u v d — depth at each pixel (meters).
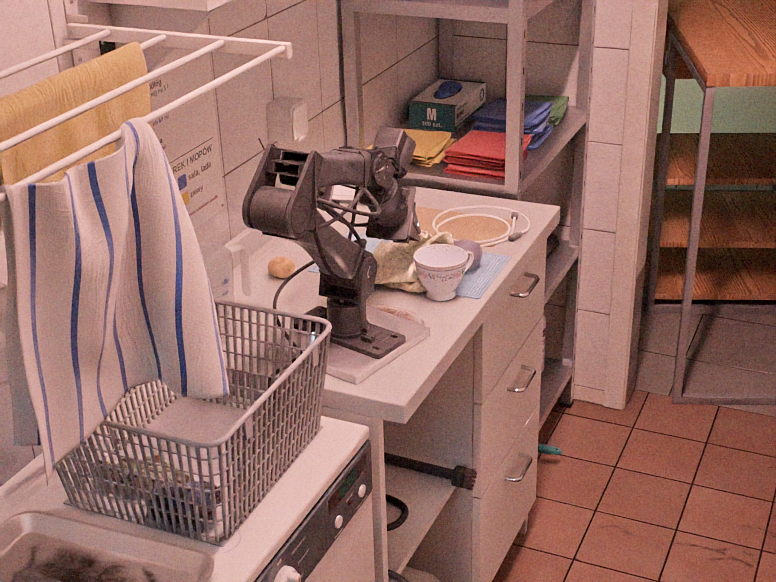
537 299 2.422
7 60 1.544
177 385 1.307
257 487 1.541
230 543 1.481
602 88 2.859
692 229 3.009
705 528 2.776
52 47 1.621
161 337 1.293
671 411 3.237
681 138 3.871
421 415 2.247
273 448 1.548
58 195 1.090
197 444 1.375
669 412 3.232
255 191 1.594
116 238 1.177
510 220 2.296
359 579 1.792
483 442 2.230
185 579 1.421
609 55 2.814
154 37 1.565
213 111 2.032
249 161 2.183
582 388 3.279
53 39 1.621
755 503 2.857
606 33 2.792
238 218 2.182
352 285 1.808
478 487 2.271
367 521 1.780
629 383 3.249
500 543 2.491
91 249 1.151
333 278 1.816
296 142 2.345
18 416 1.197
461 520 2.326
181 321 1.277
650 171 2.988
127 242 1.256
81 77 1.399
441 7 2.301
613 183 2.960
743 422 3.177
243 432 1.431
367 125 2.653
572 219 2.998
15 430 1.206
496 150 2.486
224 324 1.721
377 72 2.654
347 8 2.386
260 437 1.491
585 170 2.939
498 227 2.267
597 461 3.034
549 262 2.943
